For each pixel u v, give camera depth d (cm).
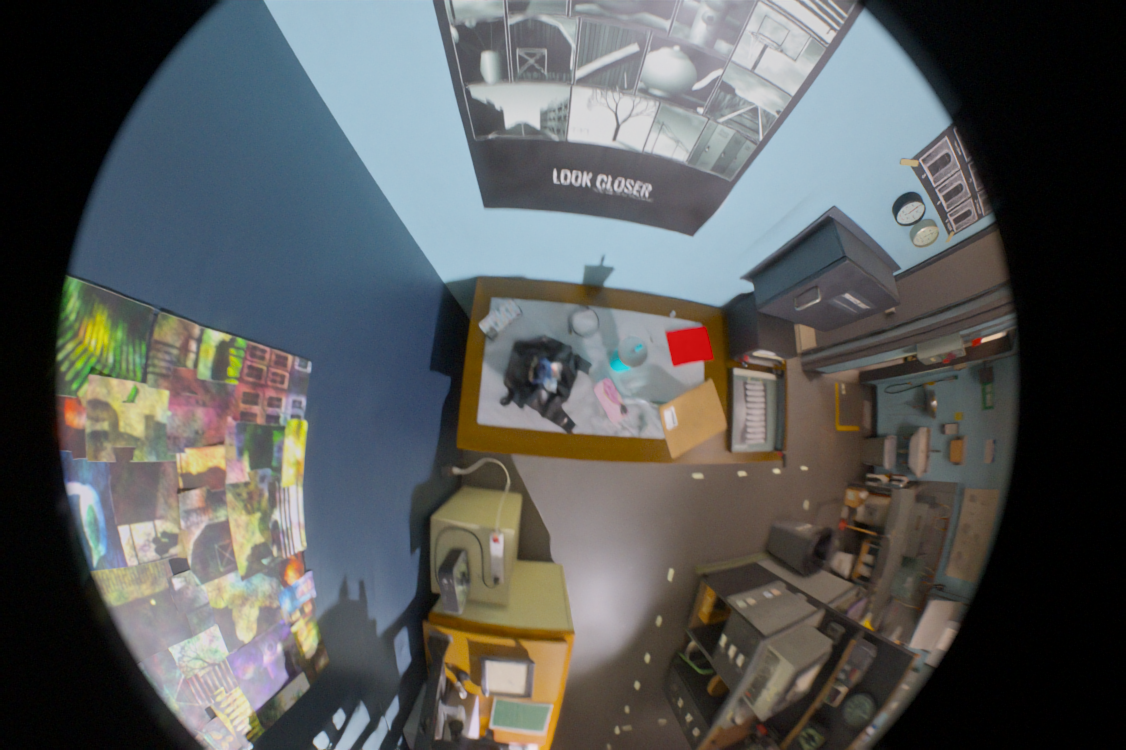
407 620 80.1
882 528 116.0
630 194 55.0
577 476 166.6
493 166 50.8
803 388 172.3
